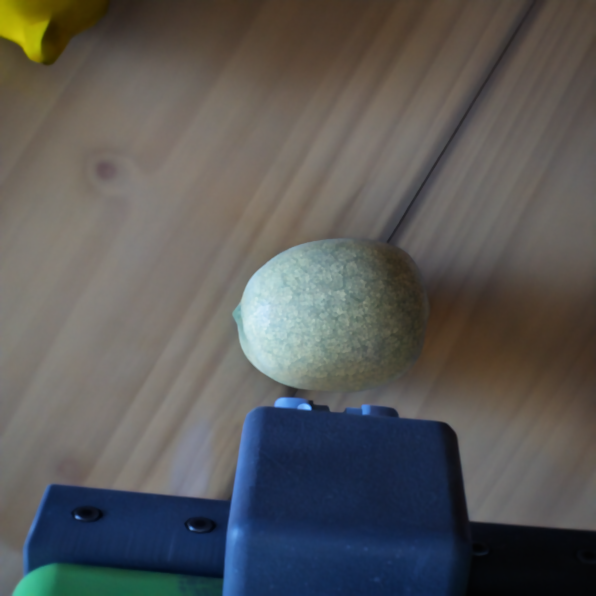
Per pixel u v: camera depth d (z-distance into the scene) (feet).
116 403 1.217
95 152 1.237
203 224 1.244
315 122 1.268
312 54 1.274
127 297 1.228
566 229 1.292
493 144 1.291
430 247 1.272
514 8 1.308
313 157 1.265
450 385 1.261
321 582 0.575
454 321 1.268
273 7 1.274
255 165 1.256
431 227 1.274
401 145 1.278
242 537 0.569
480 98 1.293
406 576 0.572
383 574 0.572
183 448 1.221
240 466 0.619
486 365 1.268
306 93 1.270
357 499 0.593
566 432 1.273
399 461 0.627
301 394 1.241
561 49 1.310
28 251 1.219
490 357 1.269
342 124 1.272
